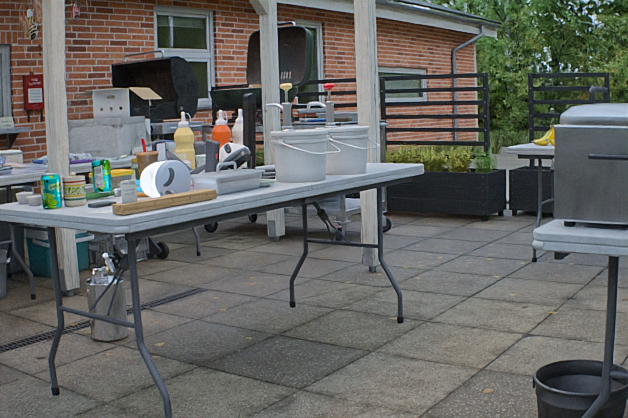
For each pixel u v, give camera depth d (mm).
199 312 3849
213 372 2953
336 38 10668
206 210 2365
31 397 2654
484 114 6710
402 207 6866
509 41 17728
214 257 5273
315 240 3769
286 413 2535
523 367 2881
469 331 3385
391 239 5756
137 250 5202
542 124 18988
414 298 4005
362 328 3500
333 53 10626
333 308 3874
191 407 2592
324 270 4758
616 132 1606
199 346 3287
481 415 2445
